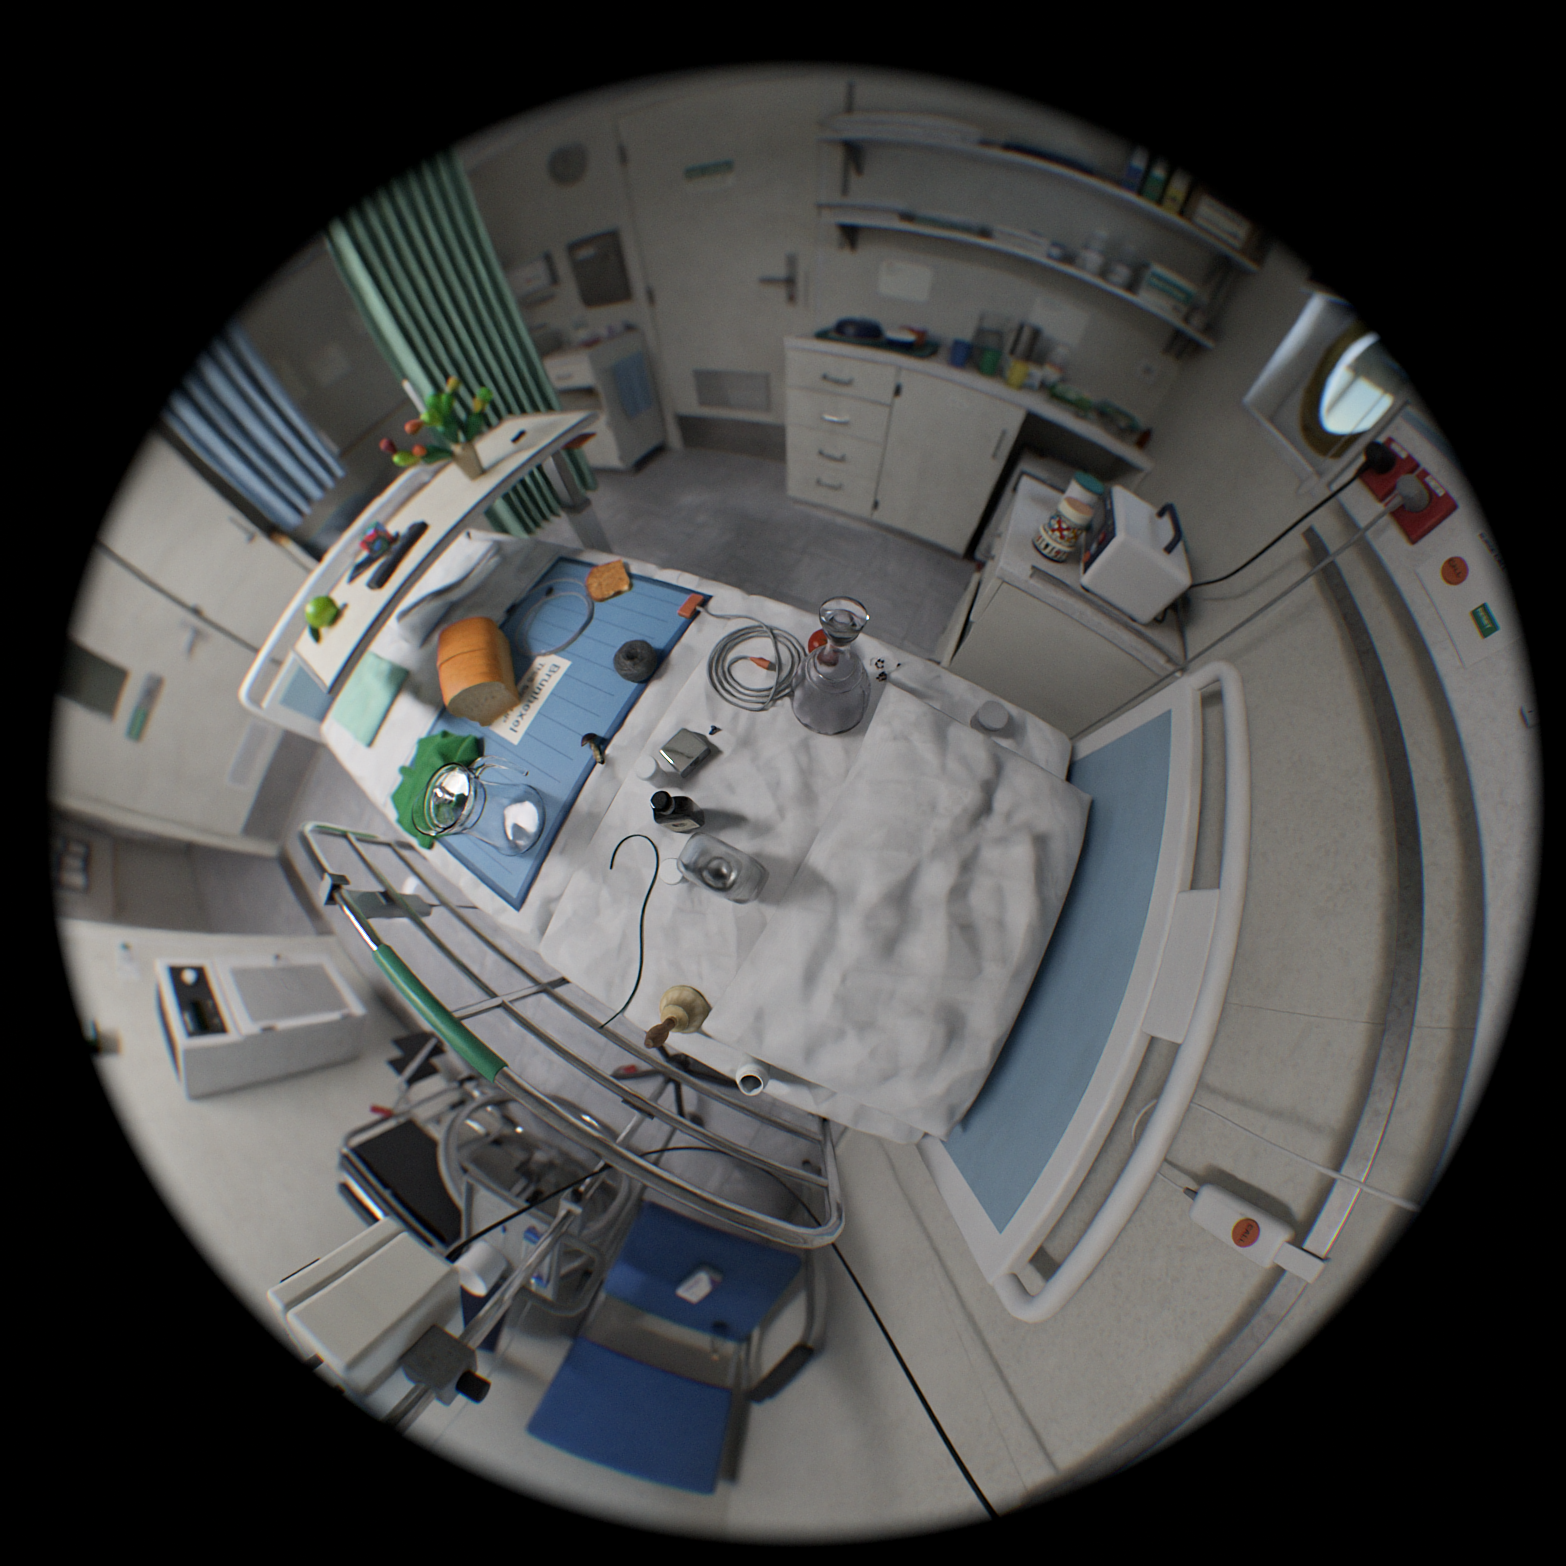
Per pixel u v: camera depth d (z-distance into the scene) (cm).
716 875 59.4
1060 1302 14.8
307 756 128.0
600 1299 46.3
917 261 59.3
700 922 57.7
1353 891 15.3
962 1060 40.1
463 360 48.0
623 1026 110.8
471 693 56.8
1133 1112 29.8
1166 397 61.2
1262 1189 10.2
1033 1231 23.8
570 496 79.6
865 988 41.7
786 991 42.8
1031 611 62.3
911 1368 21.6
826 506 163.8
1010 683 83.4
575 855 60.7
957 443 103.0
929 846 45.5
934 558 160.6
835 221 44.5
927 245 51.9
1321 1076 11.5
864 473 132.8
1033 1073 41.0
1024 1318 15.6
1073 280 43.3
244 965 47.0
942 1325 26.0
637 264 73.8
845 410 107.6
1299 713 26.3
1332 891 17.8
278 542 61.8
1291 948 20.7
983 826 47.1
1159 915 34.4
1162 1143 19.3
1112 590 51.4
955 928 43.0
